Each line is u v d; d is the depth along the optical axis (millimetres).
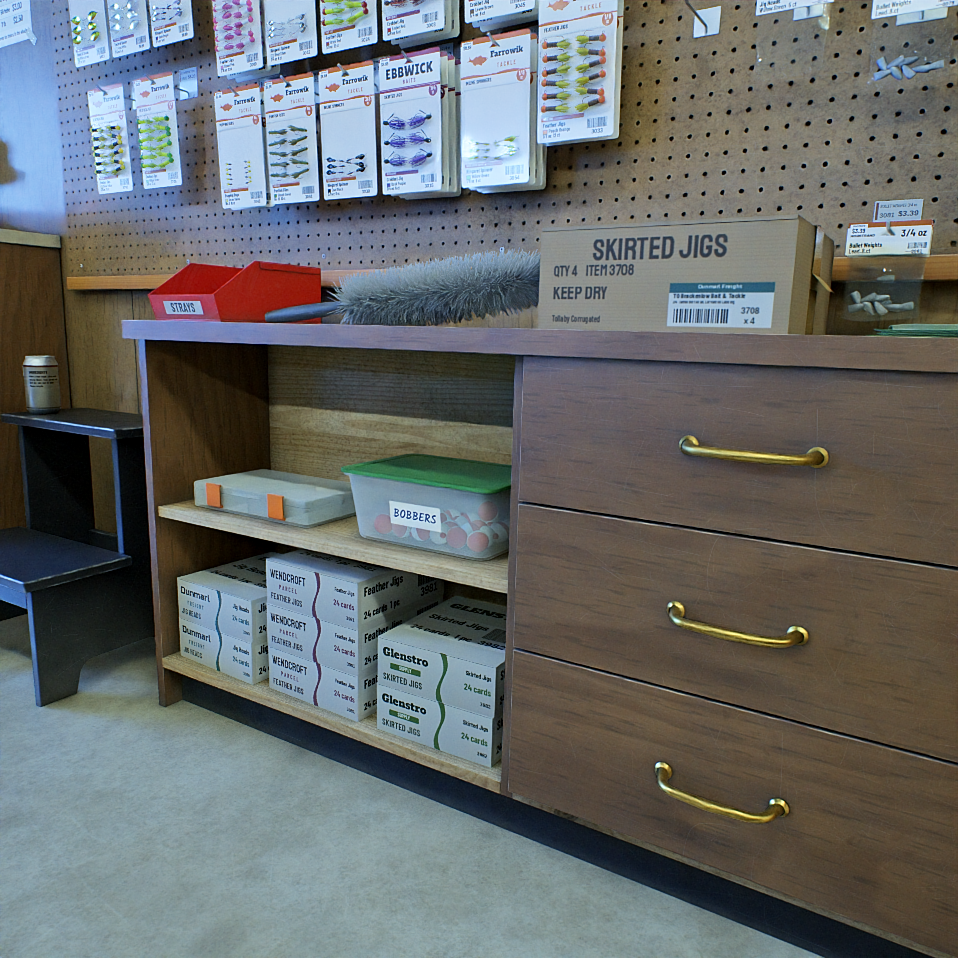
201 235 1612
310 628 1241
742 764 859
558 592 949
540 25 1080
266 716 1356
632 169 1123
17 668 1594
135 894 972
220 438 1479
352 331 1047
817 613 793
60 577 1409
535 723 996
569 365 897
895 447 734
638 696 914
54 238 1892
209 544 1487
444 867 1034
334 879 1007
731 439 813
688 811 902
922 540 734
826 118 985
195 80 1553
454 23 1199
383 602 1225
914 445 725
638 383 857
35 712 1417
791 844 844
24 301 1859
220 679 1348
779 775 839
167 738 1339
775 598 813
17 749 1293
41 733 1345
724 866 889
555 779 993
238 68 1393
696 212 1085
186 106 1579
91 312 1890
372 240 1385
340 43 1269
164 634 1425
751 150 1036
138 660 1646
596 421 889
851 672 785
